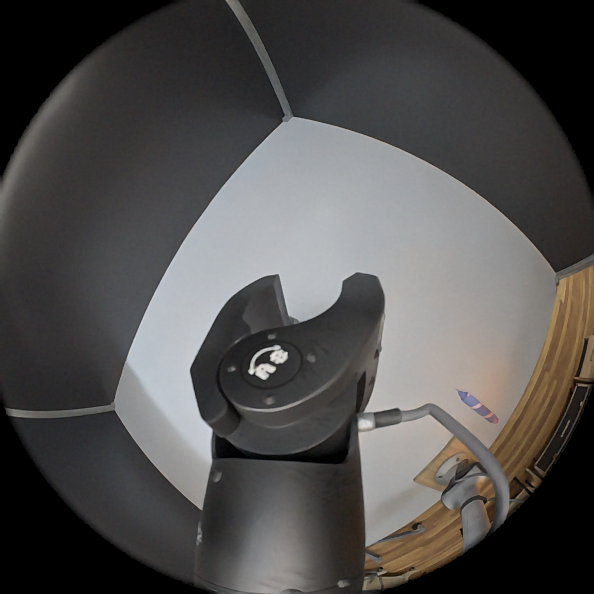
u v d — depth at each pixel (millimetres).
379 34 161
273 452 60
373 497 346
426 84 235
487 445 287
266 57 350
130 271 495
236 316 111
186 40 174
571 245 172
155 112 290
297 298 493
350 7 102
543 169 151
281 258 520
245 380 74
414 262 439
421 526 629
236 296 132
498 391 318
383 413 95
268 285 143
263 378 74
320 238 504
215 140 482
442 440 340
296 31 227
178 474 486
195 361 86
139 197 406
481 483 164
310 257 502
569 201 115
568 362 531
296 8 139
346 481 51
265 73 412
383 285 449
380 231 471
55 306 295
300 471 51
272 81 447
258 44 292
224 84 362
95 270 387
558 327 676
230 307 120
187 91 308
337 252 488
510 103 106
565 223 165
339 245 490
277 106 549
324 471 52
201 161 494
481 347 360
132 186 371
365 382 104
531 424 601
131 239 450
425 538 571
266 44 298
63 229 255
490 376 337
